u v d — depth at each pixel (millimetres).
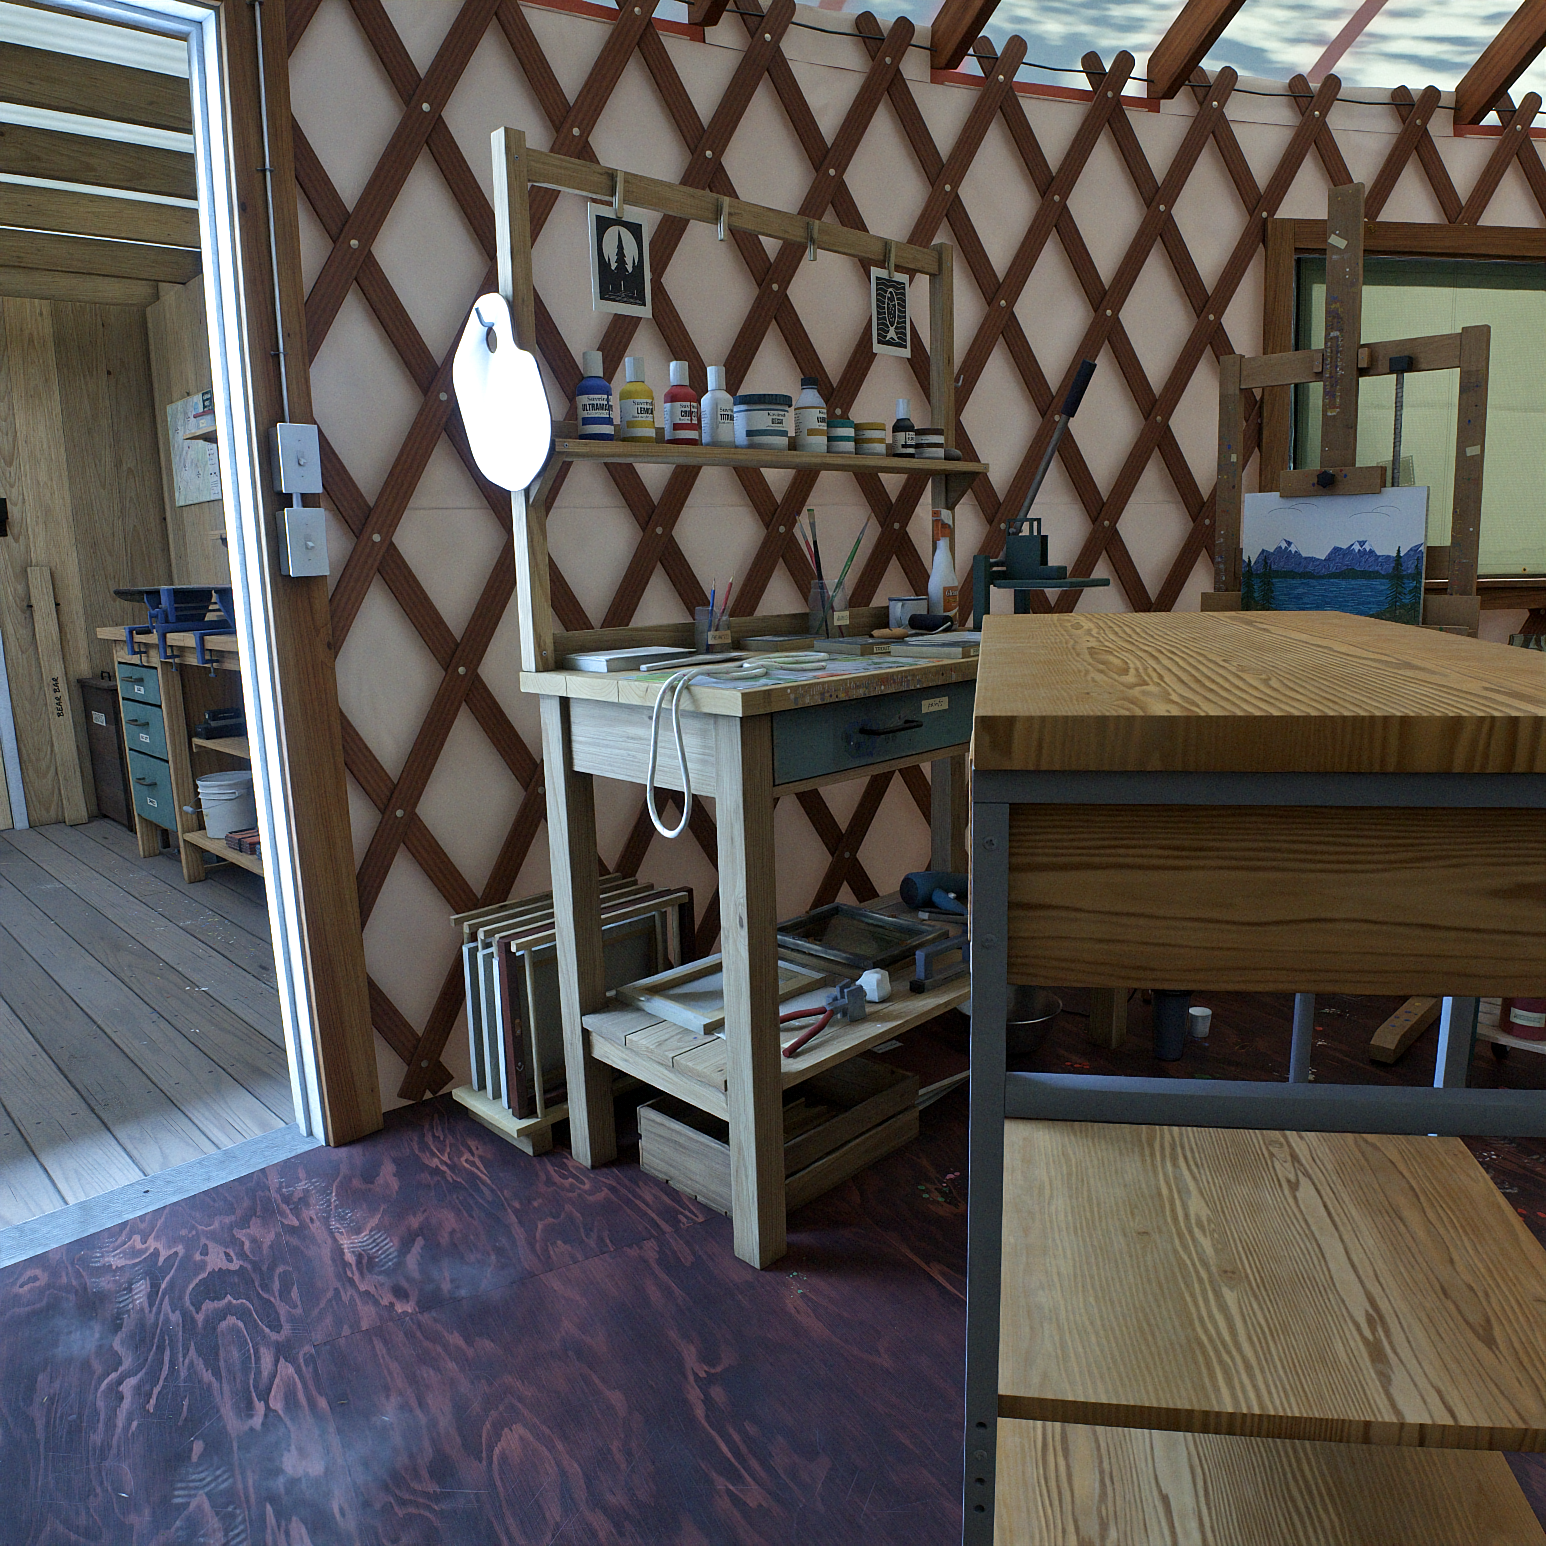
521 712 2376
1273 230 2874
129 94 2906
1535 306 3004
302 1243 1843
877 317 2396
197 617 4053
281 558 1952
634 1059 1930
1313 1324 882
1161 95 2739
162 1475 1347
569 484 2367
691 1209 1927
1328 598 2533
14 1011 2864
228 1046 2628
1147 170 2800
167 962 3210
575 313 2320
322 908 2088
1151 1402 808
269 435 1915
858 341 2606
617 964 2317
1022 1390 827
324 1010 2111
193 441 4837
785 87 2441
